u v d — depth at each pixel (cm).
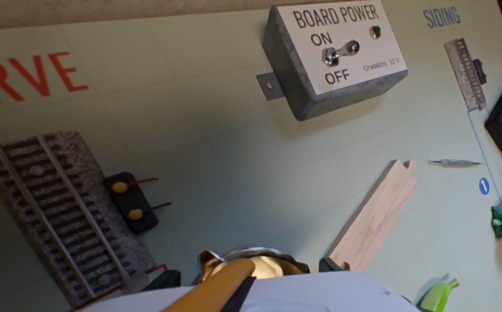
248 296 7.1
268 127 21.2
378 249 25.4
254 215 19.9
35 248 13.8
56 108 15.0
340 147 24.5
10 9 13.9
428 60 32.2
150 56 17.6
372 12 22.0
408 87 29.9
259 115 20.9
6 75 14.2
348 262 22.3
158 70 17.8
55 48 15.3
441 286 27.1
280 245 20.7
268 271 19.9
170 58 18.2
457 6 36.6
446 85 33.5
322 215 22.8
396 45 23.0
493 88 39.2
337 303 6.9
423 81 31.4
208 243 18.2
